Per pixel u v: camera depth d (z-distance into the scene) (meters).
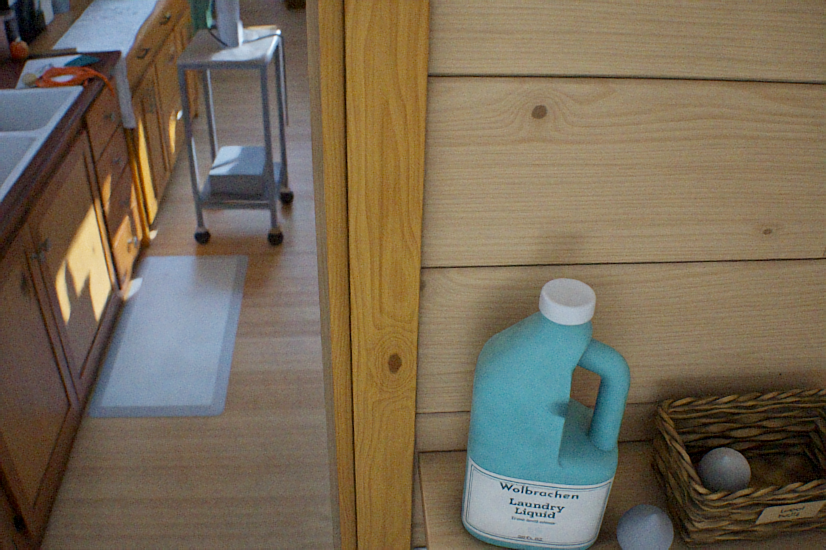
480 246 0.651
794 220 0.661
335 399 0.727
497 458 0.622
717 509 0.635
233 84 5.127
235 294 3.184
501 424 0.602
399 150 0.582
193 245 3.494
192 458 2.459
